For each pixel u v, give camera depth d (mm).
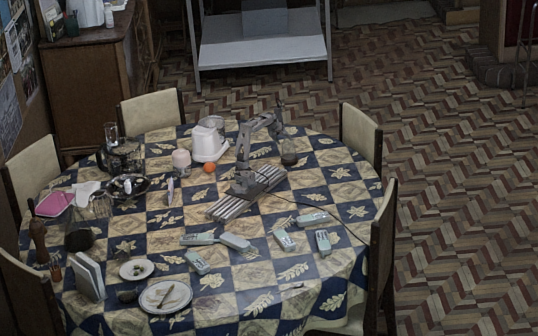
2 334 3878
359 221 3242
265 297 2874
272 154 3779
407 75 6383
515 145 5288
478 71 6161
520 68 6040
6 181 3548
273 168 3601
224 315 2807
